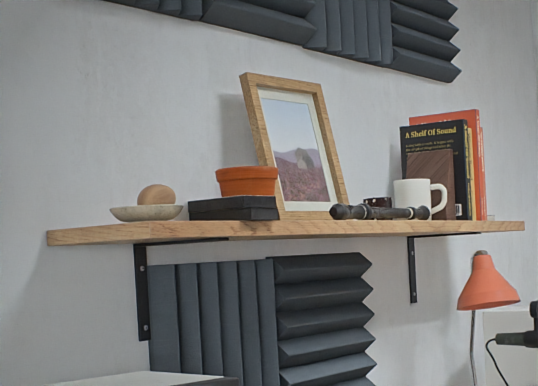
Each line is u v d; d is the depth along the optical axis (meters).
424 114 2.290
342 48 1.968
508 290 1.984
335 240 1.971
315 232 1.561
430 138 2.090
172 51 1.591
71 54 1.413
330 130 1.809
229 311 1.651
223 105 1.695
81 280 1.423
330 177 1.794
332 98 1.974
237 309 1.652
